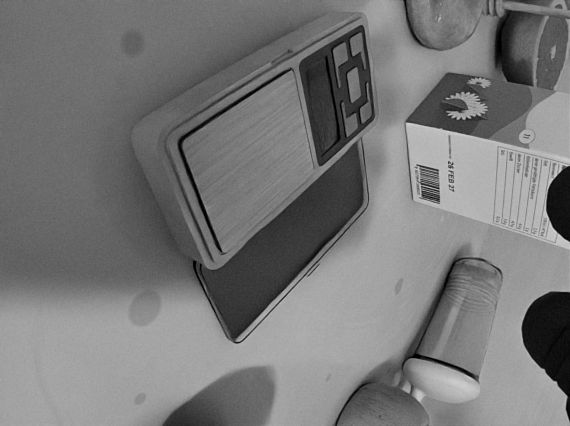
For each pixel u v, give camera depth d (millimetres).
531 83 357
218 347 196
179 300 170
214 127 137
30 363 126
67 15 108
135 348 159
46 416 135
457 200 286
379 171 265
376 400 318
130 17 122
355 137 203
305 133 172
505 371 571
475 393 370
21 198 113
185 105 136
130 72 128
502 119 247
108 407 156
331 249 247
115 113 129
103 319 145
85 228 131
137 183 142
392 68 245
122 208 140
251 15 157
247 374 219
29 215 116
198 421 200
